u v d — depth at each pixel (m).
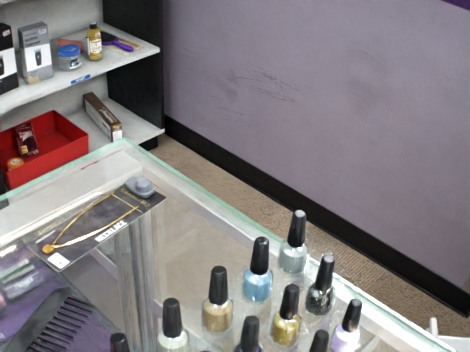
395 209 1.901
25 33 1.877
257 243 0.537
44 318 0.632
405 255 1.945
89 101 2.500
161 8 2.178
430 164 1.727
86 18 2.409
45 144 2.365
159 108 2.440
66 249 0.731
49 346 0.602
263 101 2.147
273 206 2.295
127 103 2.608
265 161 2.278
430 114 1.656
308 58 1.908
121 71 2.537
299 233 0.578
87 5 2.380
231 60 2.179
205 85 2.349
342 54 1.800
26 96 1.920
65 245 0.737
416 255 1.911
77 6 2.345
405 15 1.577
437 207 1.771
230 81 2.232
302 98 2.002
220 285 0.508
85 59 2.166
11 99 1.901
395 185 1.861
